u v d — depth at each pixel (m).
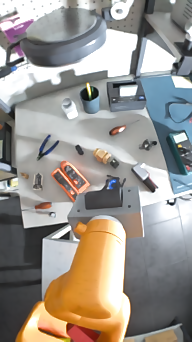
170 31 0.313
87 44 0.187
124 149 0.589
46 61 0.201
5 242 1.455
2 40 0.347
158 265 1.269
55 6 0.291
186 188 0.534
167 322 1.114
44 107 0.665
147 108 0.611
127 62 0.585
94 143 0.606
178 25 0.318
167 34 0.310
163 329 0.996
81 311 0.131
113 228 0.220
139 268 1.284
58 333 0.321
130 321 1.168
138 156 0.579
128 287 1.255
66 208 0.569
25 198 0.592
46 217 0.570
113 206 0.266
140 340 0.984
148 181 0.527
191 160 0.515
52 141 0.626
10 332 1.219
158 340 0.892
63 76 0.607
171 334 0.908
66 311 0.154
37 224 0.568
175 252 1.274
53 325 0.330
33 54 0.193
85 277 0.146
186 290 1.173
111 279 0.148
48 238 0.703
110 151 0.593
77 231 0.227
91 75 0.636
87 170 0.588
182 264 1.240
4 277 1.378
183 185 0.538
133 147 0.587
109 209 0.264
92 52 0.206
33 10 0.286
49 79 0.604
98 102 0.574
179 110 0.596
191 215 1.324
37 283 1.340
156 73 0.646
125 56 0.550
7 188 1.073
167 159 0.563
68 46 0.182
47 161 0.612
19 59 0.207
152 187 0.522
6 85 0.560
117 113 0.621
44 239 0.687
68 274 0.165
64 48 0.183
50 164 0.608
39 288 1.327
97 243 0.190
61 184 0.560
